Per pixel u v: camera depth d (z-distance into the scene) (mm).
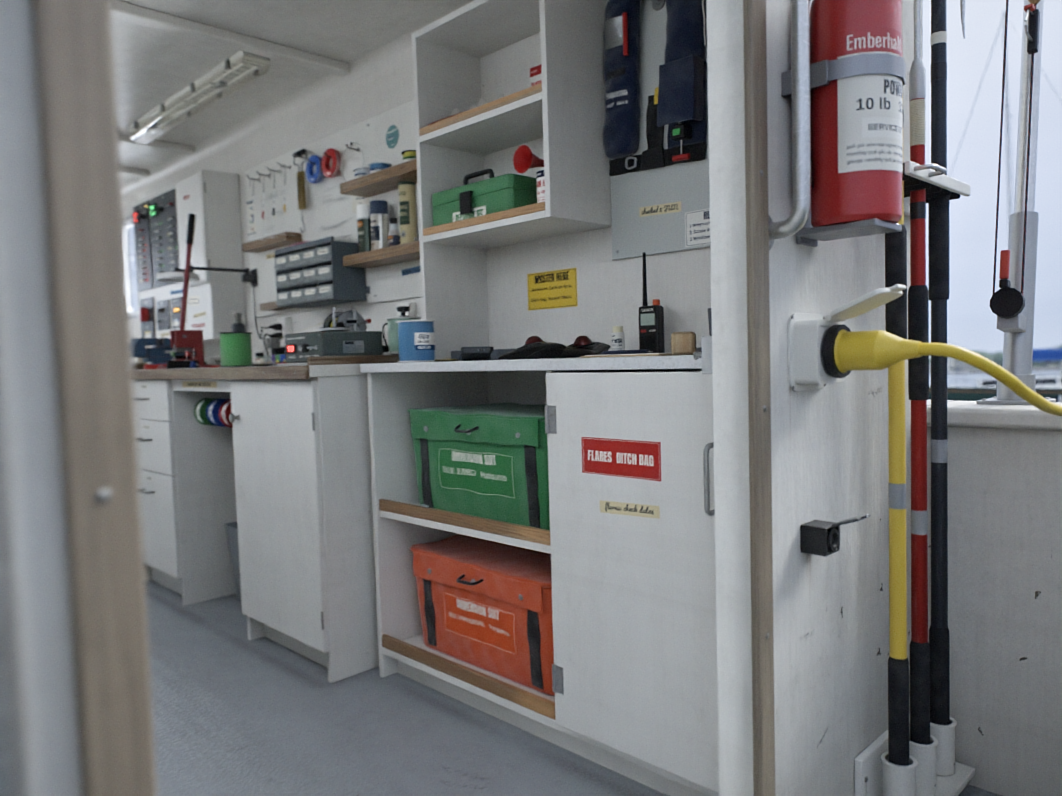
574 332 2258
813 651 1314
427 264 2342
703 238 1919
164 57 2789
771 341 1195
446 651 2175
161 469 3031
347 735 1918
